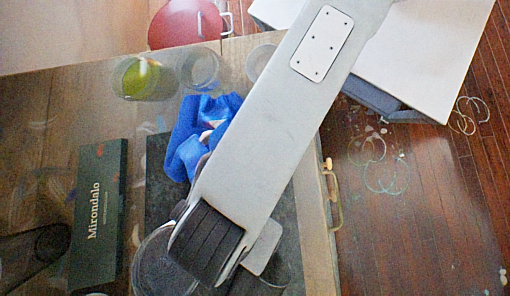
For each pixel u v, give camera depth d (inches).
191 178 19.65
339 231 52.08
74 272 20.21
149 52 26.17
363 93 51.41
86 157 22.50
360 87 51.73
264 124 10.06
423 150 56.71
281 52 10.58
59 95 24.78
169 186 22.81
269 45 25.88
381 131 57.62
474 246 51.89
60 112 24.36
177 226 9.52
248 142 9.96
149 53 26.14
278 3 32.76
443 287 49.88
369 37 11.64
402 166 55.74
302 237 22.00
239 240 10.49
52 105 24.52
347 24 10.65
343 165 55.52
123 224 21.75
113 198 21.68
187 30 46.01
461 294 49.64
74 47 38.43
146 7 57.34
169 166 22.35
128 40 50.05
